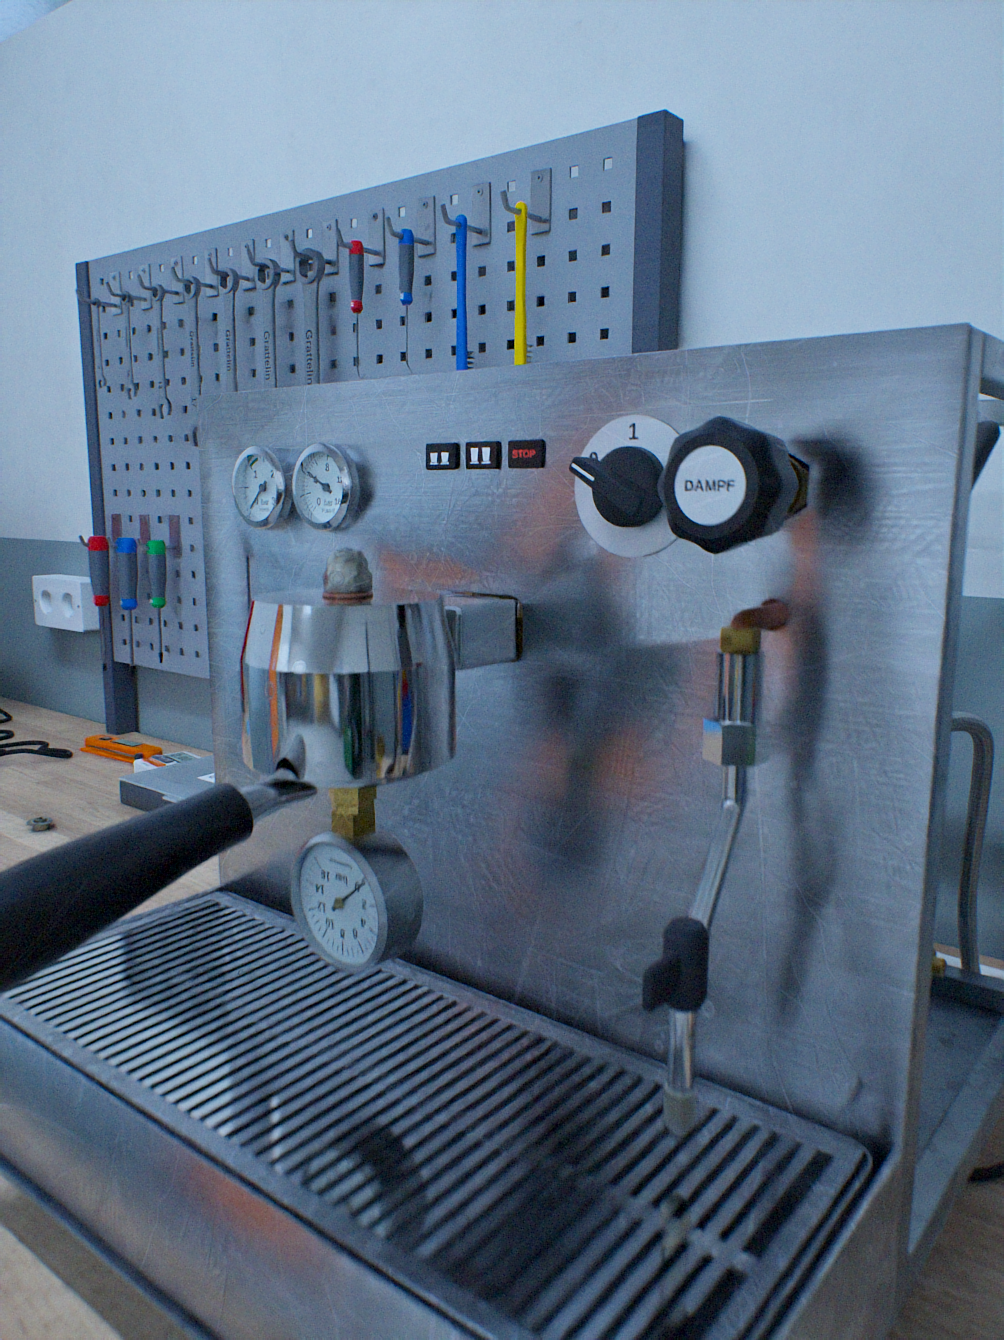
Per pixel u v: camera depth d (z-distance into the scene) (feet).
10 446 5.870
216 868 3.414
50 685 5.956
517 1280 1.419
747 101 2.926
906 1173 1.325
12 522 5.977
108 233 4.980
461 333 3.370
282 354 4.106
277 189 4.193
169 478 4.705
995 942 2.811
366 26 3.777
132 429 4.839
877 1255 1.255
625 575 1.441
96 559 4.929
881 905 1.272
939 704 1.198
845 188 2.789
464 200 3.434
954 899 2.865
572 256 3.359
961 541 1.195
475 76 3.503
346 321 3.857
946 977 2.228
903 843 1.244
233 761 2.089
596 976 1.571
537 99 3.361
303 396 1.809
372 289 3.751
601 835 1.529
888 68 2.680
